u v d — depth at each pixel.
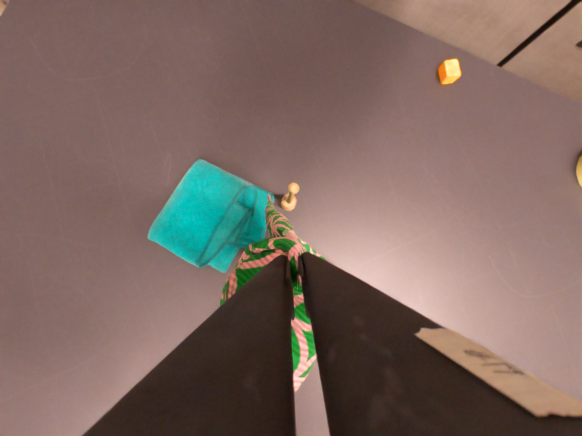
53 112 0.445
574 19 0.576
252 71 0.469
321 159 0.464
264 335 0.054
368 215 0.462
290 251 0.112
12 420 0.411
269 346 0.051
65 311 0.425
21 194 0.434
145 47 0.461
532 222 0.477
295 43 0.476
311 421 0.433
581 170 0.478
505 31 0.644
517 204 0.477
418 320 0.052
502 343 0.459
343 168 0.465
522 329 0.462
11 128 0.440
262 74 0.469
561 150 0.489
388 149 0.472
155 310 0.432
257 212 0.438
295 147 0.463
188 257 0.415
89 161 0.443
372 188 0.465
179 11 0.469
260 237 0.441
